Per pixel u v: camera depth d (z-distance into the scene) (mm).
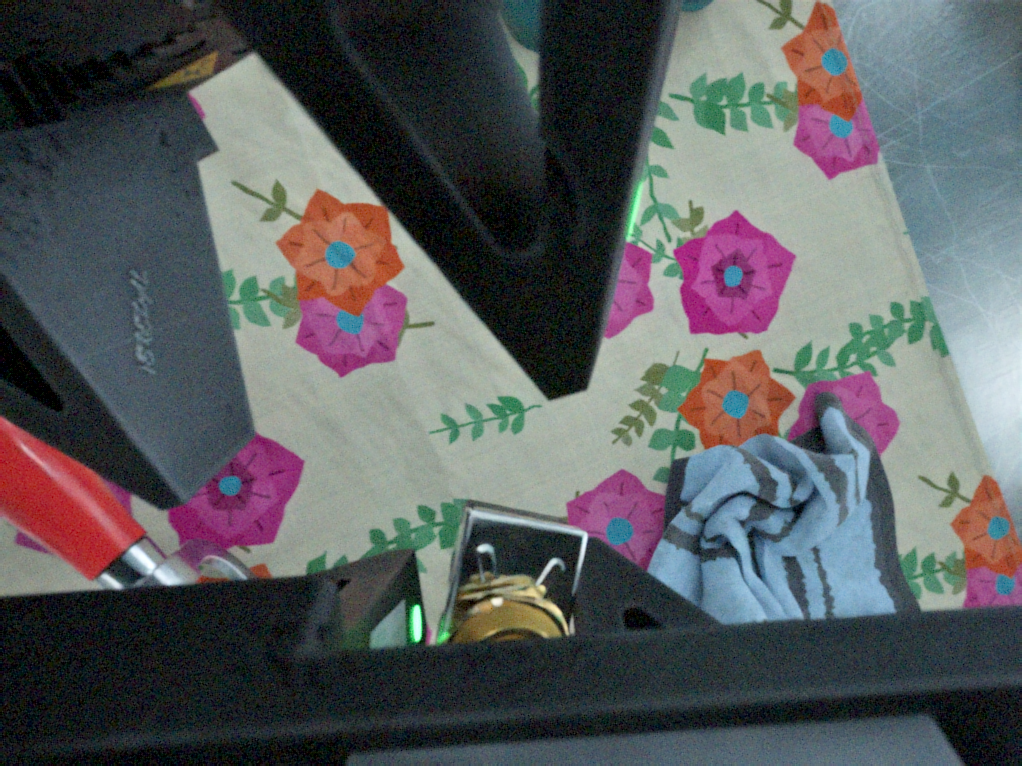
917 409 372
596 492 352
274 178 322
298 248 325
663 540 340
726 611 334
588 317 57
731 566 333
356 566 96
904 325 368
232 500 329
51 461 245
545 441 347
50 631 57
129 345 84
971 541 382
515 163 60
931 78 361
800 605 367
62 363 77
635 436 353
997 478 383
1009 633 51
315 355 330
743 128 349
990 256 373
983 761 50
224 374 96
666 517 356
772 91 350
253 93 318
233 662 53
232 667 53
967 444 378
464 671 51
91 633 57
